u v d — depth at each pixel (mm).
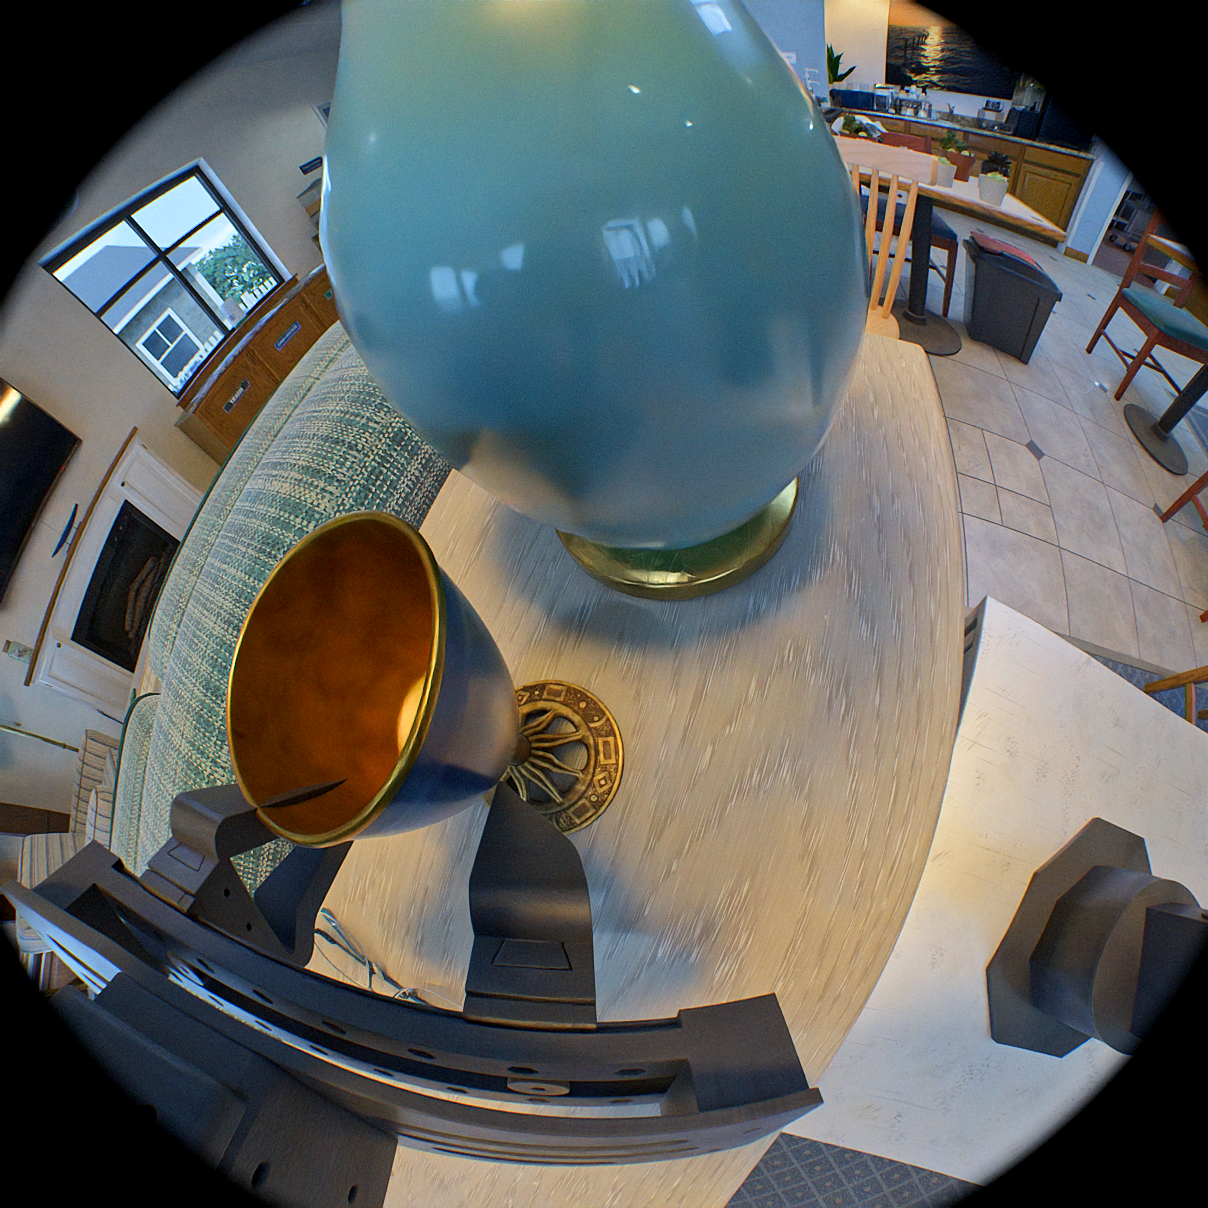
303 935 76
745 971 144
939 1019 156
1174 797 127
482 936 59
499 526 269
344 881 203
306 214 1780
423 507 311
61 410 801
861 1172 290
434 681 73
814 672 190
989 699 254
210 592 222
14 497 649
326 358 336
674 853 175
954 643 173
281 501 241
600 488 115
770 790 175
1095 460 829
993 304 946
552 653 227
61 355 684
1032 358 1064
